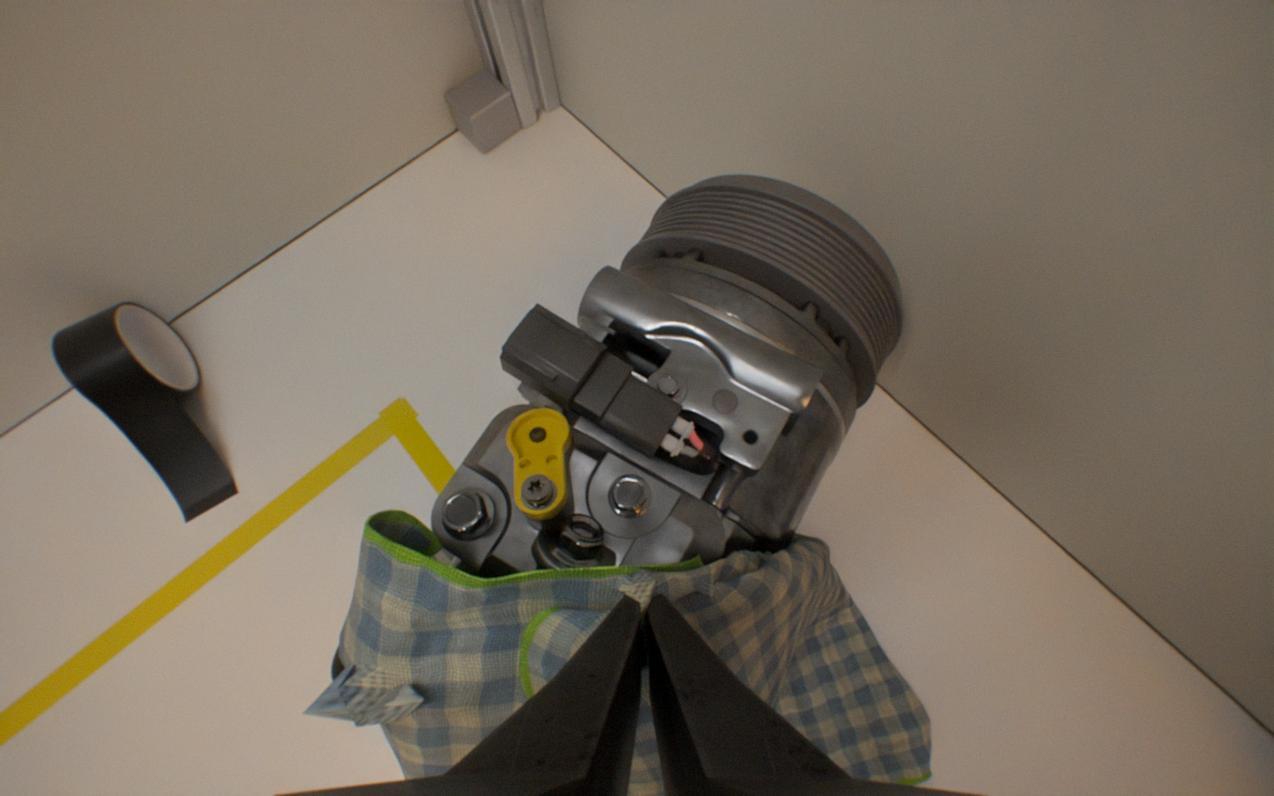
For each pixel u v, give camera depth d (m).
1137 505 0.267
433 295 0.410
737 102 0.300
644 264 0.245
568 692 0.080
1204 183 0.167
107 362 0.335
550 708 0.076
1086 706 0.304
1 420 0.383
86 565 0.358
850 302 0.224
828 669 0.311
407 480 0.365
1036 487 0.314
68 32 0.272
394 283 0.415
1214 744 0.296
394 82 0.397
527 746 0.069
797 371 0.170
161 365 0.395
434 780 0.058
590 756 0.067
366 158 0.424
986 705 0.307
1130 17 0.156
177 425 0.360
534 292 0.406
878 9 0.209
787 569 0.171
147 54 0.297
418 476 0.366
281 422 0.383
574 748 0.068
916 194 0.249
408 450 0.371
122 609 0.347
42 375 0.380
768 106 0.284
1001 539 0.334
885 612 0.325
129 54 0.292
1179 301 0.194
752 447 0.166
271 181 0.389
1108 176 0.186
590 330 0.181
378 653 0.138
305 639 0.336
